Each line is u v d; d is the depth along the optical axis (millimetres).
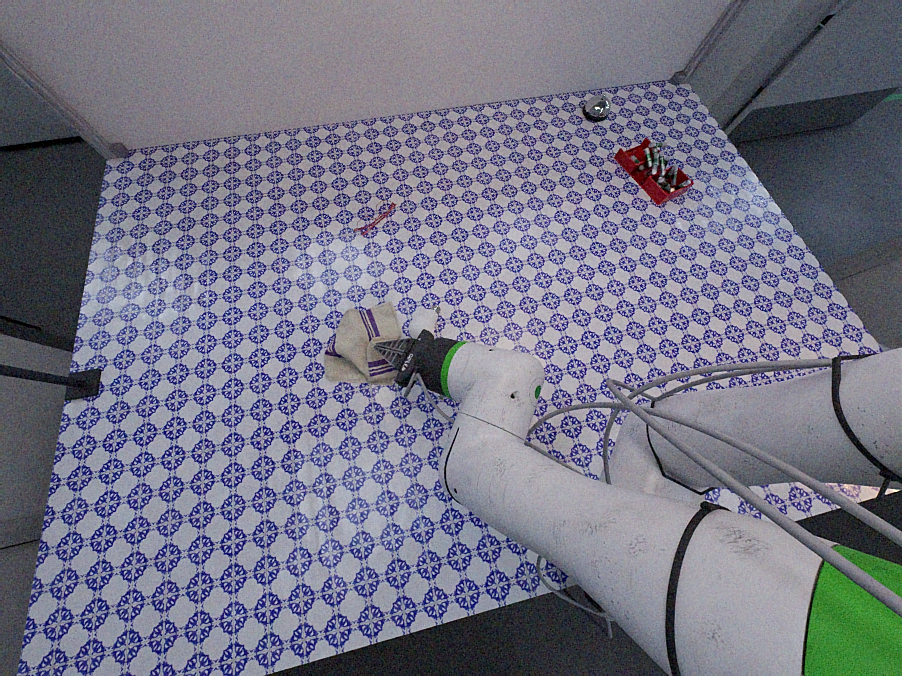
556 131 1017
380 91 947
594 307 805
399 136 993
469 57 914
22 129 1925
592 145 1000
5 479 1028
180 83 823
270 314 777
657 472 452
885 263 1461
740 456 336
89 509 625
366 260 836
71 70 753
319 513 633
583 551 255
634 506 249
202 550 606
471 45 886
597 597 246
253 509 632
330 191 912
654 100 1080
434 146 982
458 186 929
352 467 663
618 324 790
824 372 273
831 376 261
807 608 155
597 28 916
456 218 890
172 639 560
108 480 644
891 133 2286
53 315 1654
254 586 589
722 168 980
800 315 811
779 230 903
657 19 928
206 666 549
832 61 1757
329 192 910
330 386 720
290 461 664
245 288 799
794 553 176
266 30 763
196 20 720
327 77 883
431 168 951
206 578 592
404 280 818
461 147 983
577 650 1234
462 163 961
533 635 1247
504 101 1060
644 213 912
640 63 1040
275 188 910
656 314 802
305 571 599
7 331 1113
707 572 188
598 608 538
